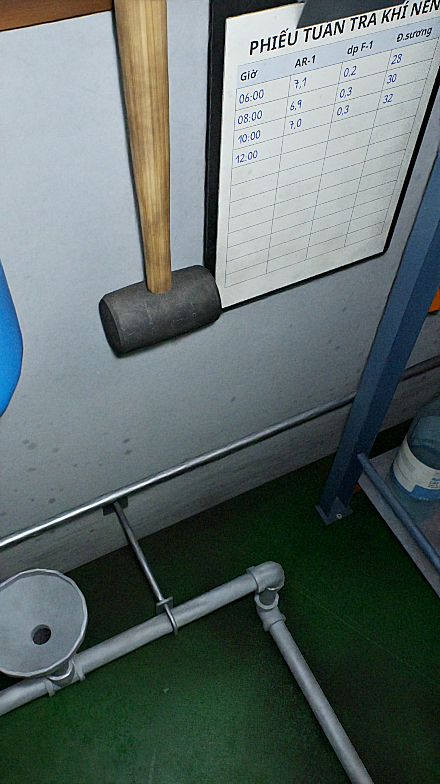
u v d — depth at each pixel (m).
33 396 0.750
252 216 0.618
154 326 0.600
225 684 1.026
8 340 0.335
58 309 0.669
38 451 0.831
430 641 1.074
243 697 1.016
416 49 0.562
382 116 0.601
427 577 1.031
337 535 1.175
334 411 1.141
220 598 0.921
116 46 0.500
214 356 0.855
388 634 1.078
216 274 0.654
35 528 0.835
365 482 1.124
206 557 1.143
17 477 0.852
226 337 0.837
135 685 1.021
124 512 1.058
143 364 0.799
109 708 1.001
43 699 1.006
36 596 0.737
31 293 0.638
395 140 0.631
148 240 0.554
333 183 0.635
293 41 0.502
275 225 0.641
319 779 0.957
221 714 1.002
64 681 0.835
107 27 0.487
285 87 0.529
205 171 0.626
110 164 0.573
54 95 0.506
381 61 0.554
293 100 0.542
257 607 1.056
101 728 0.986
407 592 1.120
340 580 1.128
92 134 0.544
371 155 0.631
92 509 0.857
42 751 0.966
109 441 0.888
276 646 1.061
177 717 0.997
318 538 1.171
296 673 1.008
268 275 0.692
